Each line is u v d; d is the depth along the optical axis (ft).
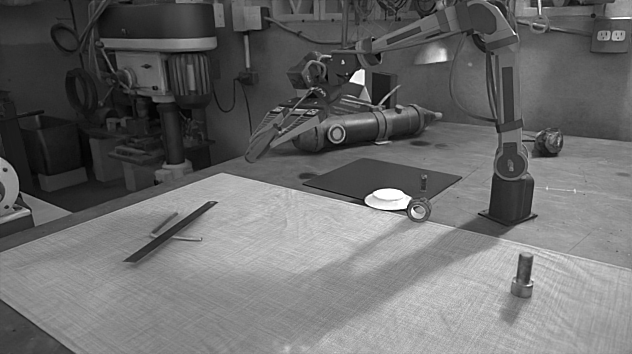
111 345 1.991
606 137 5.116
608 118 5.055
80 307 2.262
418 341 1.973
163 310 2.224
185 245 2.862
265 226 3.099
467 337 1.991
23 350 1.980
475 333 2.015
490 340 1.970
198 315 2.180
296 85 3.126
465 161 4.395
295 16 7.053
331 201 3.495
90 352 1.951
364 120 4.878
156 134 12.830
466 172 4.088
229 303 2.267
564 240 2.830
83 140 15.798
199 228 3.091
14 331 2.104
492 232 2.955
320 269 2.555
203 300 2.296
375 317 2.137
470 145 4.923
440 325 2.072
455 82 5.910
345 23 5.591
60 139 12.818
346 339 1.995
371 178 3.953
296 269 2.560
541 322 2.077
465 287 2.356
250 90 7.998
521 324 2.066
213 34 6.312
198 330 2.075
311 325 2.091
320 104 3.061
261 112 7.995
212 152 9.042
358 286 2.386
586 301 2.220
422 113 5.178
